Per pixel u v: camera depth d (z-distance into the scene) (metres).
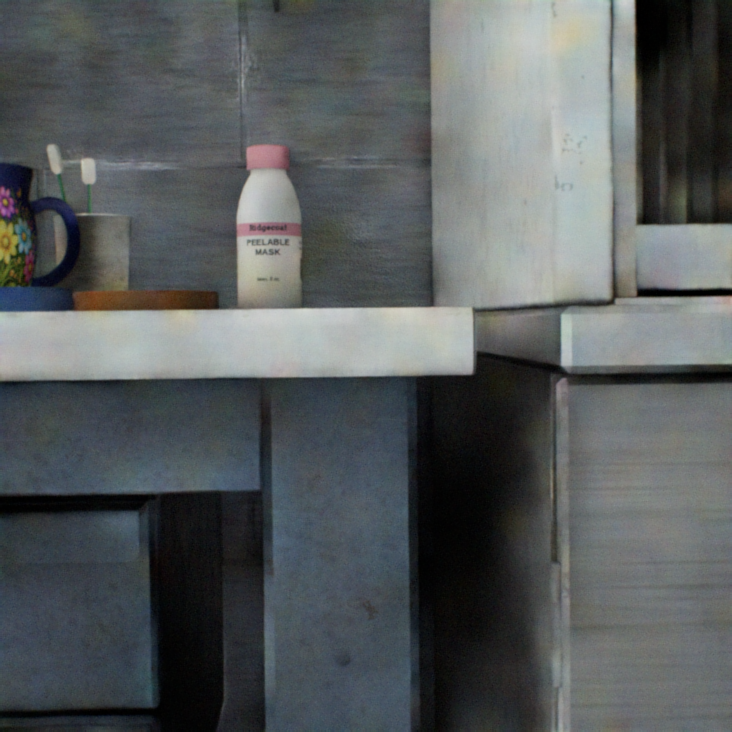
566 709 0.630
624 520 0.627
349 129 1.323
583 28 0.629
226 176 1.320
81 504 0.694
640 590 0.628
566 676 0.629
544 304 0.663
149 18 1.313
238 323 0.603
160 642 0.720
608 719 0.629
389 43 1.322
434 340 0.606
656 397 0.625
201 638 0.952
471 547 0.990
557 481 0.638
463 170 1.012
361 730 0.646
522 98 0.718
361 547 0.643
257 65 1.318
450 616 1.160
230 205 1.321
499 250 0.817
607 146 0.631
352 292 1.328
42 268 1.317
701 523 0.628
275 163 1.009
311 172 1.323
